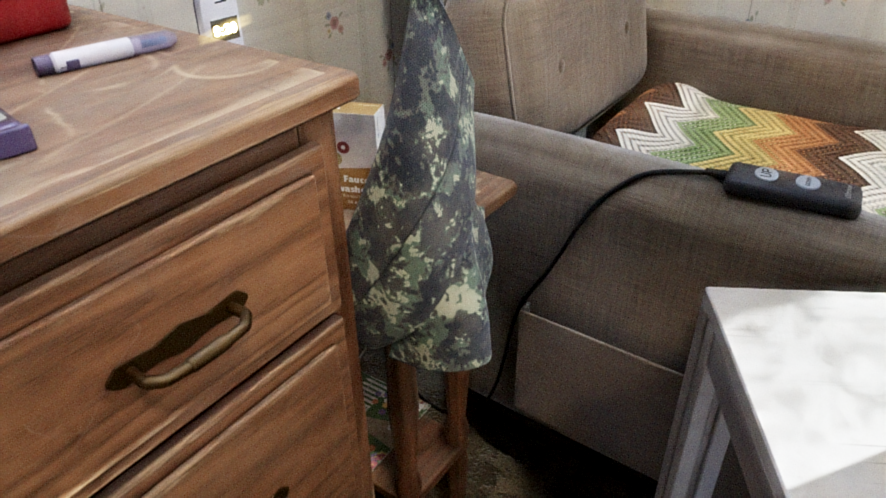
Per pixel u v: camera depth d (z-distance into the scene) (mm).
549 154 825
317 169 503
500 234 899
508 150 853
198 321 442
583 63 1062
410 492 894
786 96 1218
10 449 362
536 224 856
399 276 587
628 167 779
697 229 733
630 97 1397
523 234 875
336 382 598
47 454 382
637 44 1219
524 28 922
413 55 522
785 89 1214
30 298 353
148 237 401
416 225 564
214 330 459
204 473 494
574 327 895
